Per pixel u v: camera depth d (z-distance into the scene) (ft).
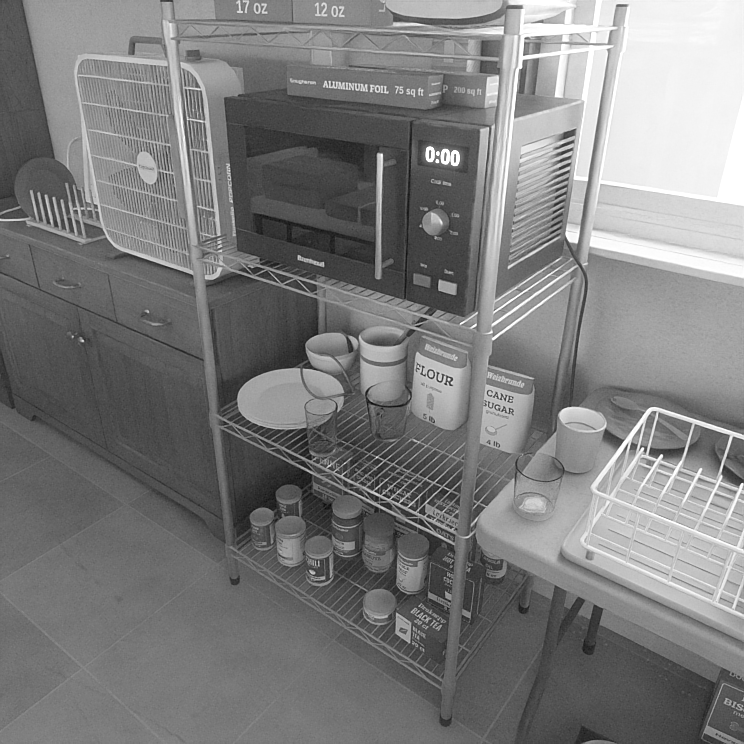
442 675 5.716
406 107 3.837
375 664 5.804
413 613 5.358
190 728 5.285
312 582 5.915
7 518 7.373
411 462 6.950
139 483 7.918
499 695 5.557
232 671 5.732
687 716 5.408
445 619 5.309
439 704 5.482
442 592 5.608
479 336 3.698
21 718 5.346
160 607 6.325
